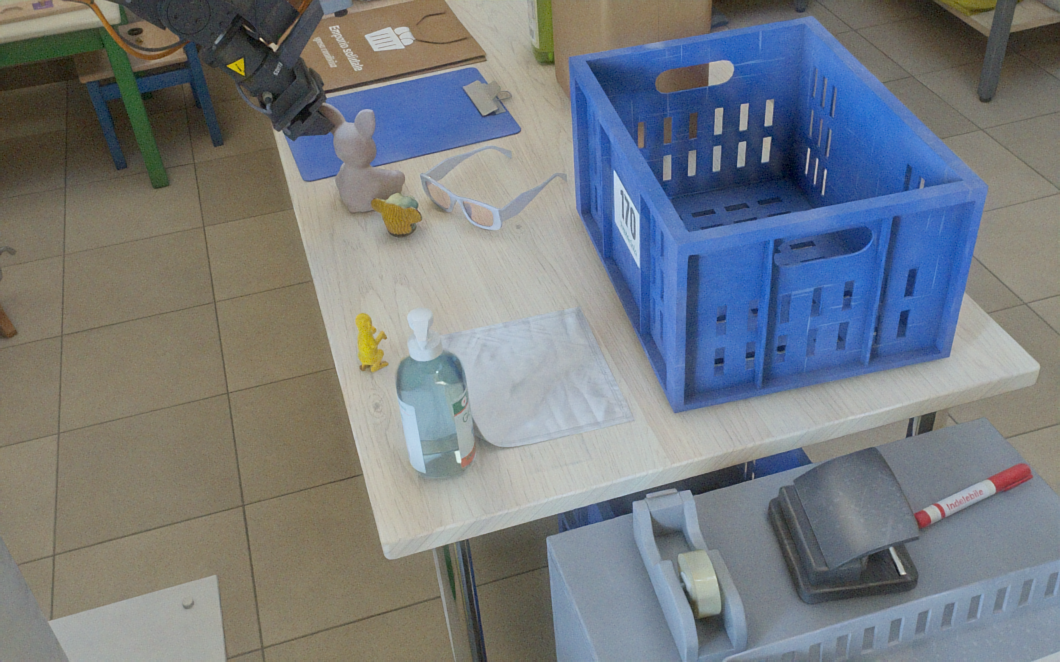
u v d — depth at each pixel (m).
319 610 1.938
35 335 2.578
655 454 1.127
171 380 2.429
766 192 1.466
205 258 2.776
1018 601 0.964
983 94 3.106
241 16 1.316
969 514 1.072
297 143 1.648
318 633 1.903
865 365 1.184
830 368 1.186
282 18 1.342
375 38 1.895
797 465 1.560
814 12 3.634
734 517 1.084
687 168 1.446
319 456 2.225
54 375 2.465
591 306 1.317
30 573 2.044
